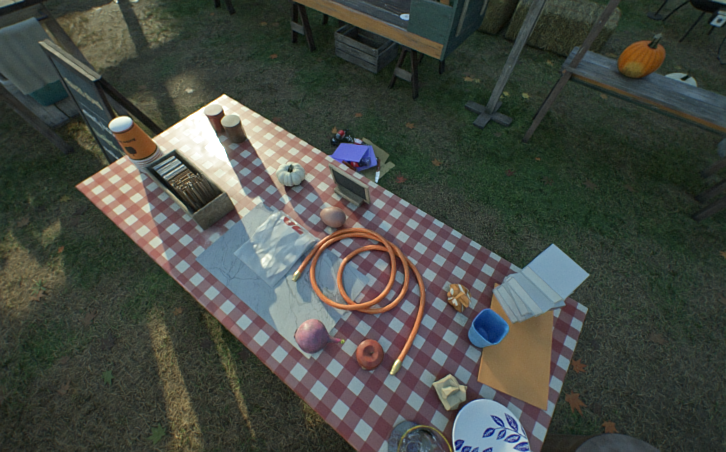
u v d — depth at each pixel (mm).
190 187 773
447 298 761
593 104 2624
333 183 949
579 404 1418
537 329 723
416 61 2388
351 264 804
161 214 874
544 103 2188
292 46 2997
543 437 613
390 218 884
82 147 2211
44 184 2033
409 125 2422
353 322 725
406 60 2909
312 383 654
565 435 1012
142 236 835
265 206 895
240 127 995
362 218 882
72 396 1388
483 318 683
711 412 1416
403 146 2299
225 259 802
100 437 1312
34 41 1668
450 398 620
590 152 2301
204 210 805
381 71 2795
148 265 1733
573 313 748
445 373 670
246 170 969
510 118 2456
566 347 705
